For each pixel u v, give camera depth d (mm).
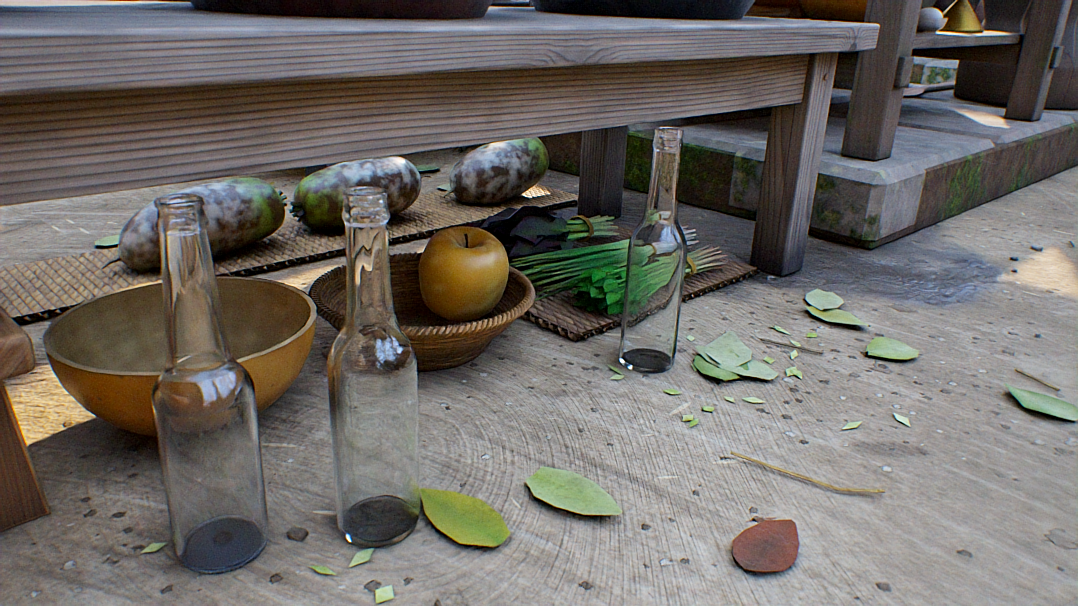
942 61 3471
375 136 601
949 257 1212
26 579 505
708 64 859
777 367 832
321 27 506
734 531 575
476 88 653
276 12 630
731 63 888
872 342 884
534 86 696
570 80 724
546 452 664
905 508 609
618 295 910
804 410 747
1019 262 1201
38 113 447
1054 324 972
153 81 445
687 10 904
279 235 1164
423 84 617
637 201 1466
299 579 514
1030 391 791
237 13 642
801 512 599
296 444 662
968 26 1699
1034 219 1446
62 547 534
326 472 626
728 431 707
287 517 572
